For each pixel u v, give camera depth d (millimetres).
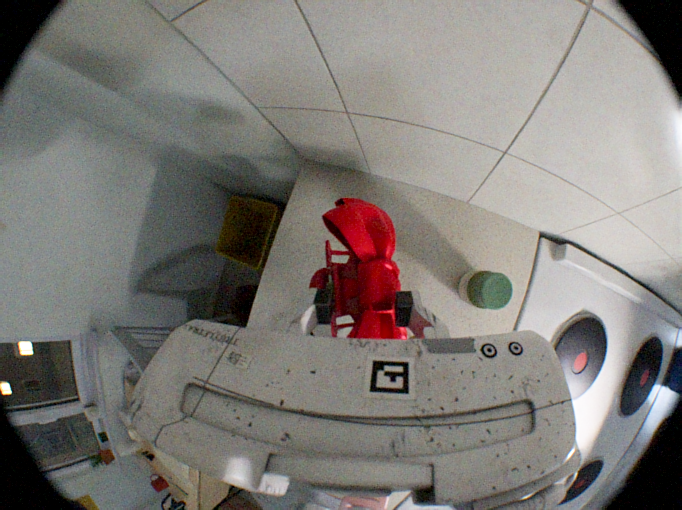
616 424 134
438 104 144
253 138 364
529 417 54
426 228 315
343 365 88
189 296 1259
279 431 65
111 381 730
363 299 144
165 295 1076
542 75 71
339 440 62
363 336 130
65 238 479
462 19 67
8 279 217
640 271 148
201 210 1177
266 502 457
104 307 707
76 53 93
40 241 365
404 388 76
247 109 260
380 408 70
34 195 305
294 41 121
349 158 315
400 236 324
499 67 85
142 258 888
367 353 92
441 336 105
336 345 97
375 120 200
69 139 384
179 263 1129
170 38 121
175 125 377
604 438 139
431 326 113
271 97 208
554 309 244
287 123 262
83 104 277
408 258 317
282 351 95
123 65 154
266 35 117
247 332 105
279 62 148
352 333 131
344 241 145
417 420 66
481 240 291
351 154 299
